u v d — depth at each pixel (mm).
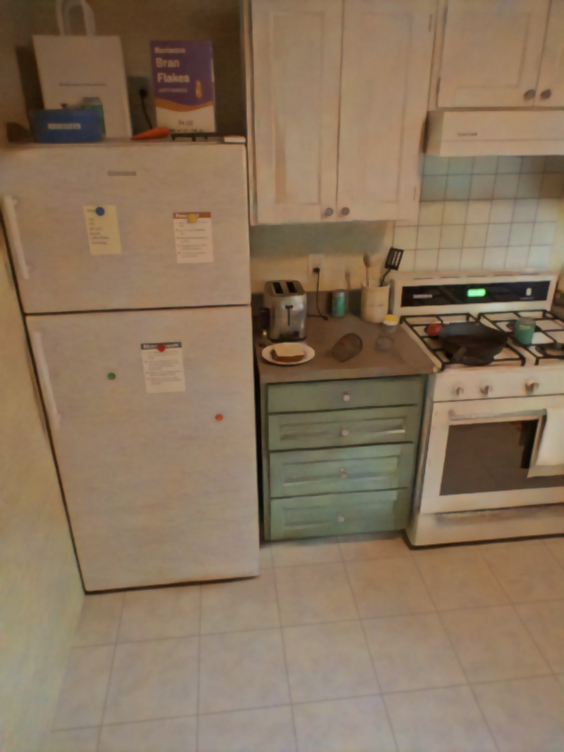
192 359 1839
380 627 2109
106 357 1803
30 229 1608
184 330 1793
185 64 1782
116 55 1793
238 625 2122
